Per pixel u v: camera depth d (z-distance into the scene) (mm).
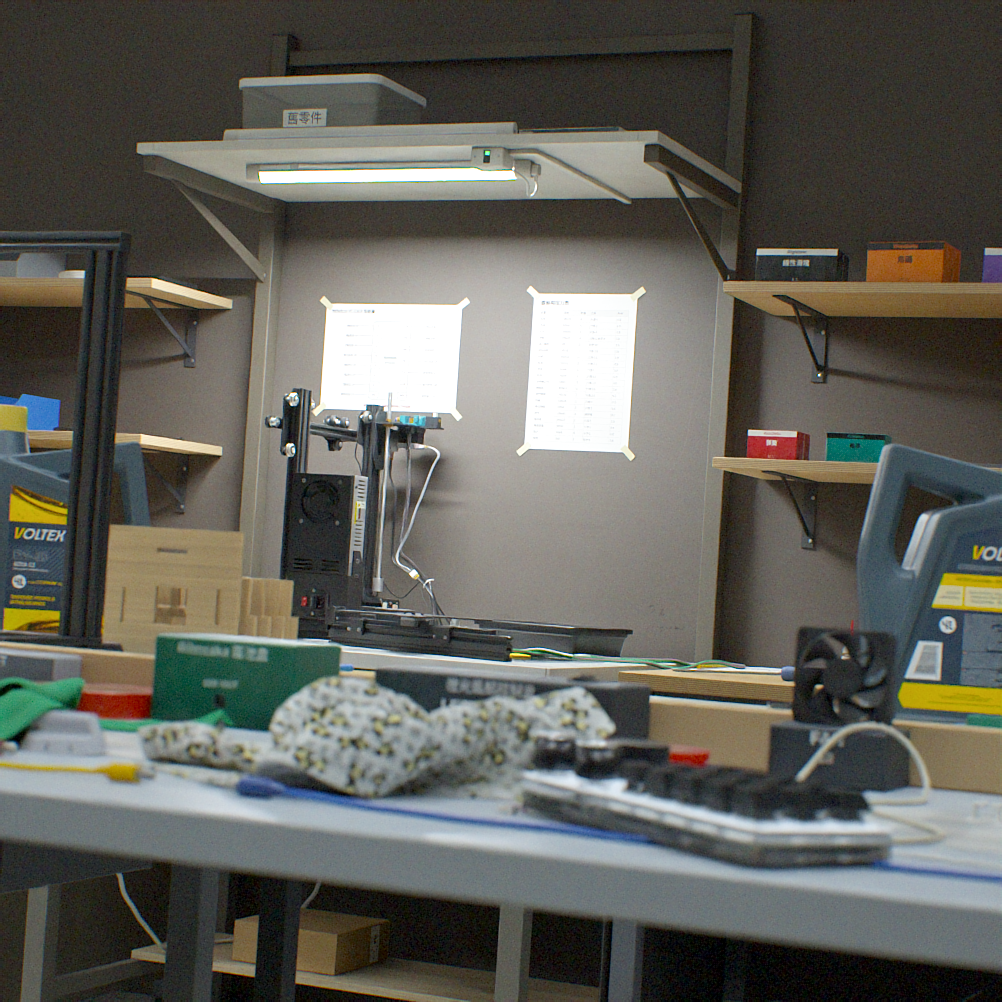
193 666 1496
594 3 4185
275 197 4381
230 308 4460
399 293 4315
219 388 4467
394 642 3621
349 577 3825
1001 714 1988
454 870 940
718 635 3990
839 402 3946
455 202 4278
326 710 1194
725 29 4076
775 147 4023
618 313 4126
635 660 3739
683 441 4060
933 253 3607
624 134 3605
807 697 1366
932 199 3900
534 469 4177
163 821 1000
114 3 4626
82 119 4641
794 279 3703
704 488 4039
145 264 4557
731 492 4017
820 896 876
